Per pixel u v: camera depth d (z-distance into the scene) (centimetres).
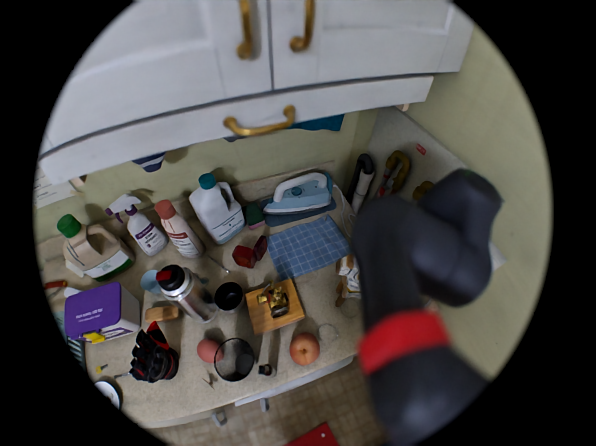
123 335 60.2
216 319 65.3
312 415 116.8
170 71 26.4
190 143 34.3
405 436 11.5
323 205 88.8
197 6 22.8
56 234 71.0
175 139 32.9
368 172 78.6
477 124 42.3
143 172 68.7
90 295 55.9
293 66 31.4
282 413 117.5
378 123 71.0
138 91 26.6
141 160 52.3
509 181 39.0
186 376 55.6
